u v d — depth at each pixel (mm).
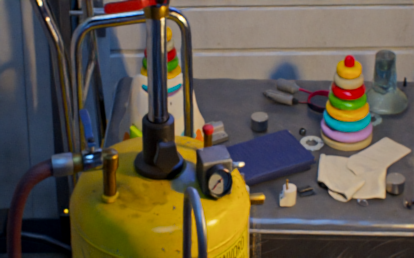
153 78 2155
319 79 3247
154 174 2193
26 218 3441
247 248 2265
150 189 2180
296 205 2612
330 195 2643
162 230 2118
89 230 2164
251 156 2726
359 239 2574
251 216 2583
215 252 2152
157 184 2188
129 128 2711
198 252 1940
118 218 2138
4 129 3344
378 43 3212
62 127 2597
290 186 2610
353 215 2584
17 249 2140
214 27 3188
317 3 3169
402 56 3227
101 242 2144
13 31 3241
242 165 2208
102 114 3029
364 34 3203
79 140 2413
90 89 3244
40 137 3355
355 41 3209
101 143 3056
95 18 2353
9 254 2142
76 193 2232
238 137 2841
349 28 3196
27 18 3229
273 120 2903
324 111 2834
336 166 2722
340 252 2587
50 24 2513
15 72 3284
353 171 2701
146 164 2211
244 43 3206
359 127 2780
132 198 2168
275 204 2616
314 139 2825
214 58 3220
